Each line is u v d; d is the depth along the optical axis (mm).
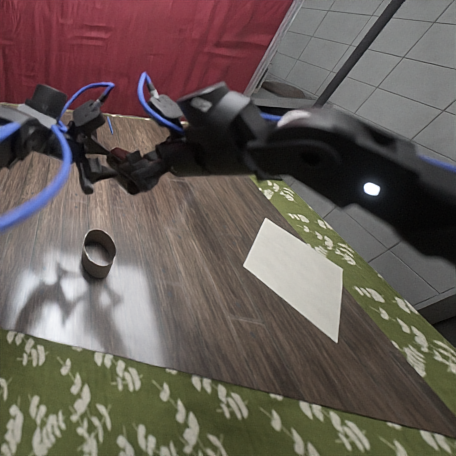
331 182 180
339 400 344
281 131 199
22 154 279
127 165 358
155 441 310
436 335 415
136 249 532
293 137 193
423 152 834
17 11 915
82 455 299
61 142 238
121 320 419
